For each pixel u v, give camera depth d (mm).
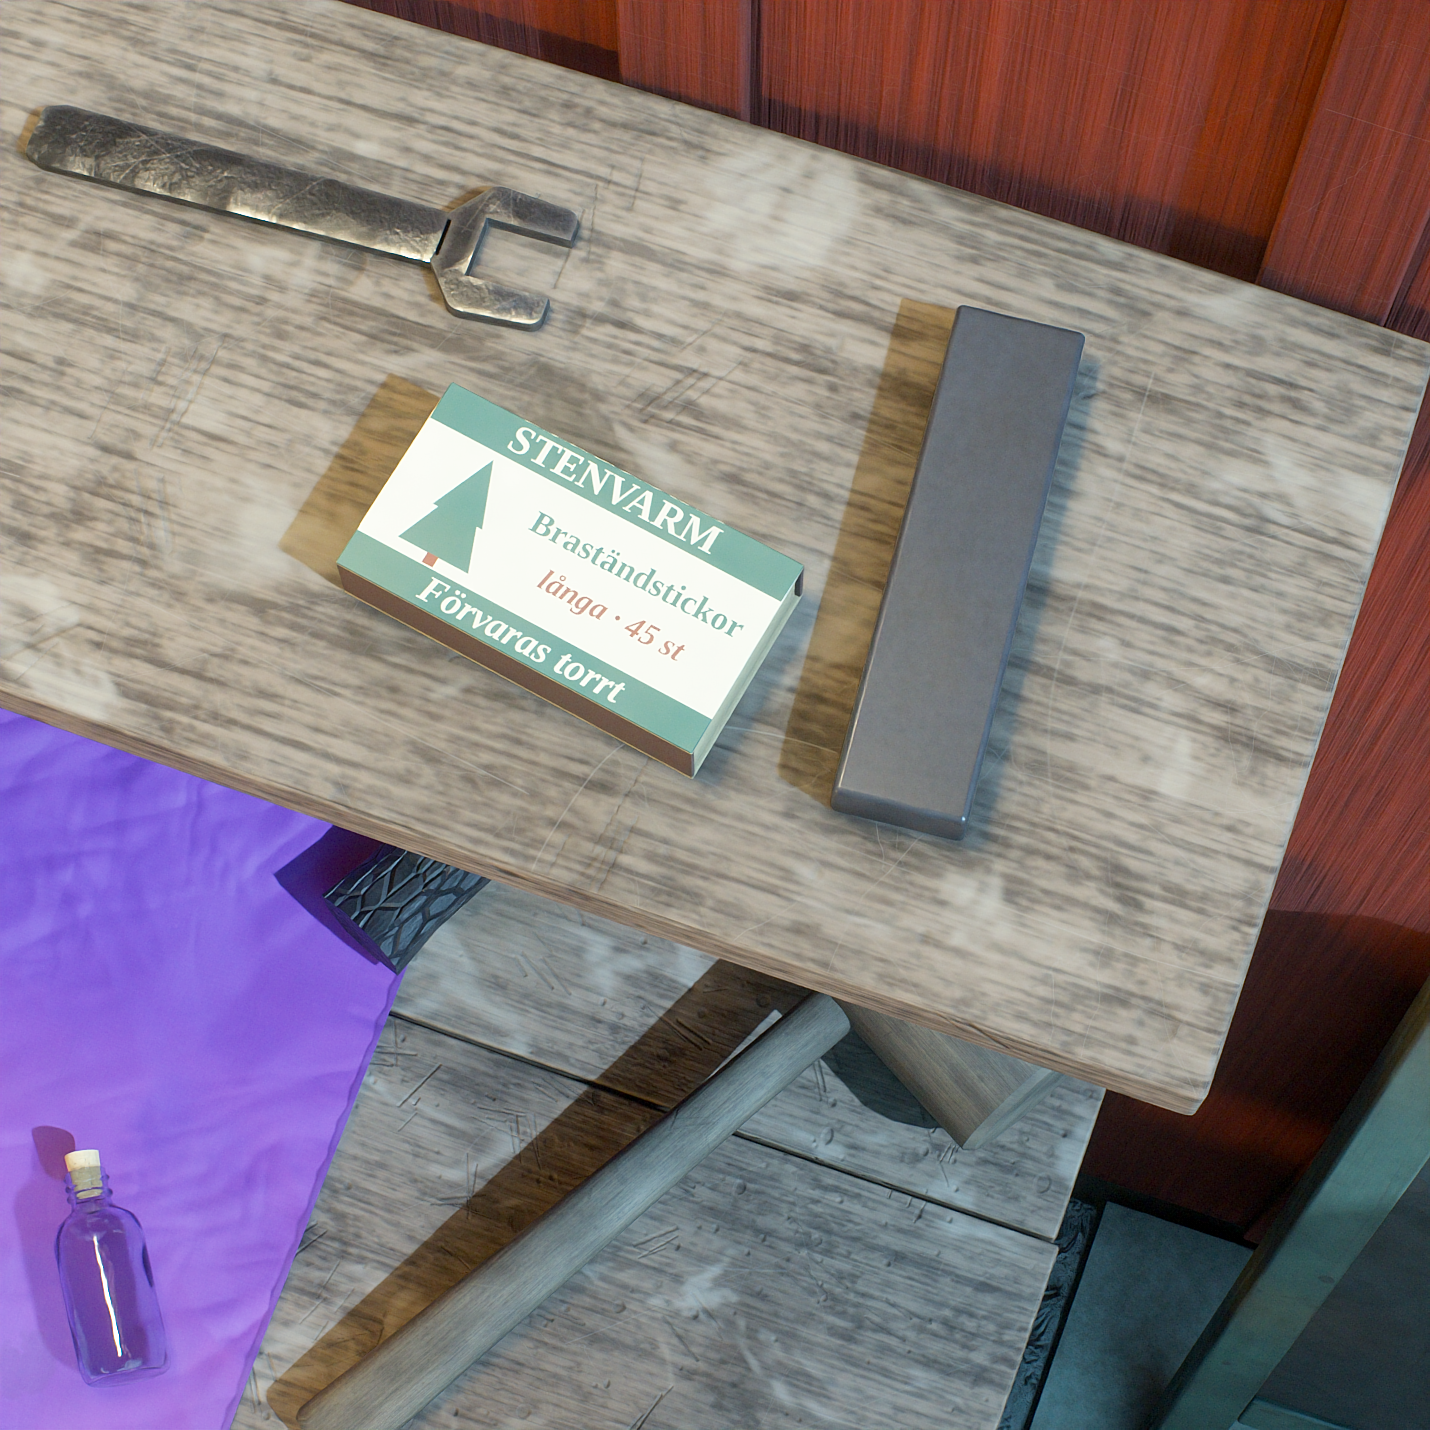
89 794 1511
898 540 930
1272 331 969
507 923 1495
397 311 972
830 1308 1441
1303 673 936
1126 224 991
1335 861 1465
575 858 921
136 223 982
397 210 976
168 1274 1443
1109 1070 904
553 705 935
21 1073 1471
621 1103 1469
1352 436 958
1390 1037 1580
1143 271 975
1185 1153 2085
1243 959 911
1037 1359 2225
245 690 937
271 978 1484
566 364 967
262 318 972
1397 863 1439
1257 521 950
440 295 974
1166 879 918
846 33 943
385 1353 1410
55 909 1494
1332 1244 1727
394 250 973
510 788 928
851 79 967
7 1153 1460
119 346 970
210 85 996
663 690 911
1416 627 1195
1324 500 952
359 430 961
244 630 942
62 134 985
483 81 996
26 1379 1429
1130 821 923
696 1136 1422
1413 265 951
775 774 928
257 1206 1452
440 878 1454
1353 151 889
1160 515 951
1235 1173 2090
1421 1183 1635
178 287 975
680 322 970
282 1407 1428
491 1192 1457
